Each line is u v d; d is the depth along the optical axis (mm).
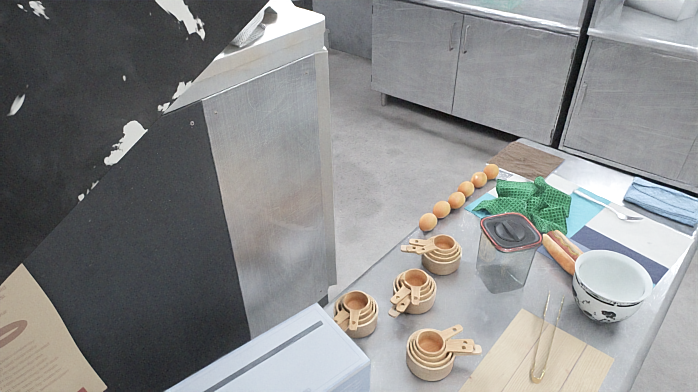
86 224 723
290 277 1167
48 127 270
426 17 3231
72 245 719
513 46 2971
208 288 971
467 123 3688
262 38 848
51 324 732
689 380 2012
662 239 1352
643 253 1310
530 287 1225
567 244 1271
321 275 1267
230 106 836
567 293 1208
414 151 3392
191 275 922
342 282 2454
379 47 3574
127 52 290
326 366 868
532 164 1637
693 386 1991
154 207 801
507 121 3235
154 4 292
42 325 722
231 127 856
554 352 1076
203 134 817
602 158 2973
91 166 297
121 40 284
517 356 1069
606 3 2652
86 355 814
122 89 296
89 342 809
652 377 2025
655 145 2756
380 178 3147
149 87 309
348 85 4225
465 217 1438
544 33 2825
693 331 2200
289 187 1035
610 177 1586
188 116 782
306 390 833
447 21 3154
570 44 2768
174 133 775
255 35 852
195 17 317
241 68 827
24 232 280
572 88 3065
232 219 946
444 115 3789
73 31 262
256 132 904
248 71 841
